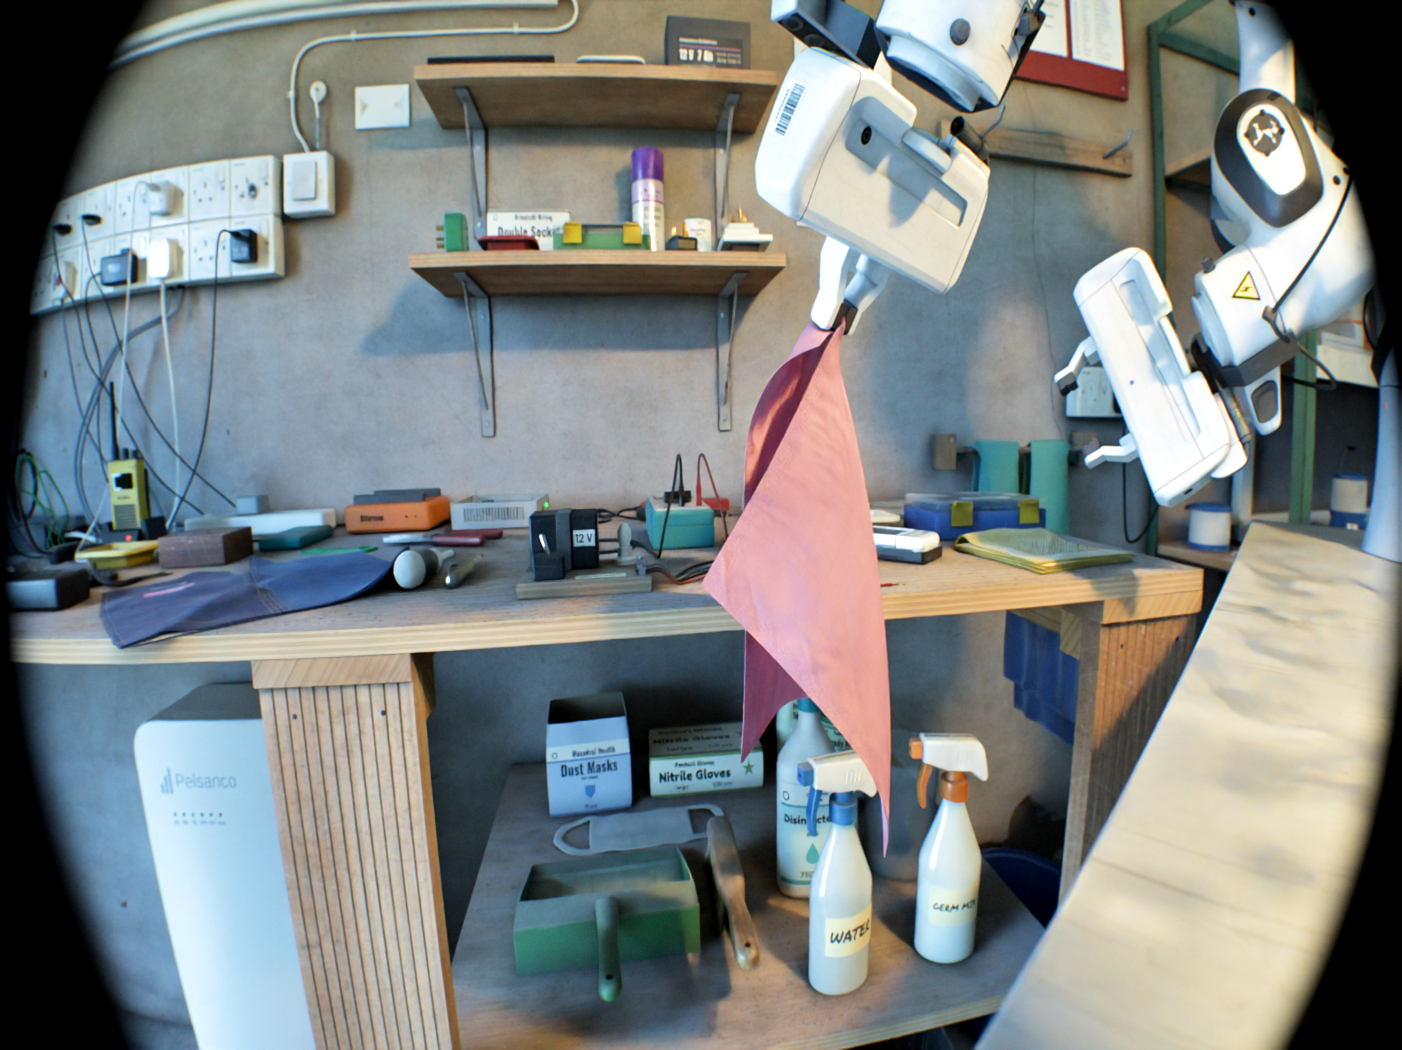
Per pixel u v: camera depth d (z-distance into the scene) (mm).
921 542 683
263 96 1051
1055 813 1478
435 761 1229
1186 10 1167
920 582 608
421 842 530
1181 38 1303
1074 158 1277
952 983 708
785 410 453
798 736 851
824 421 423
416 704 524
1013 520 831
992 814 1437
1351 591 412
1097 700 619
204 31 1000
